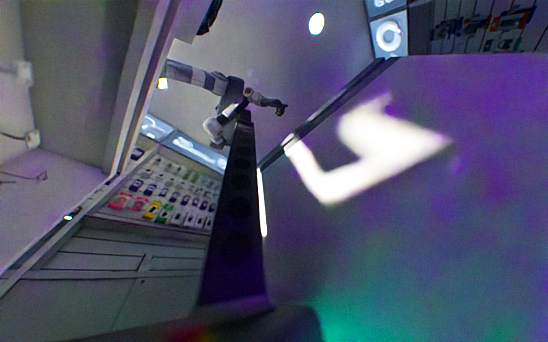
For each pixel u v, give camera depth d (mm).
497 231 158
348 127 426
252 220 270
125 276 904
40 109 346
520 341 117
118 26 269
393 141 305
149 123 1862
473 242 167
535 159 160
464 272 161
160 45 326
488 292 143
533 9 722
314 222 348
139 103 410
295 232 374
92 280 804
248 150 487
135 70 312
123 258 1068
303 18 1511
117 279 883
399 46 1495
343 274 250
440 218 198
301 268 312
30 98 325
